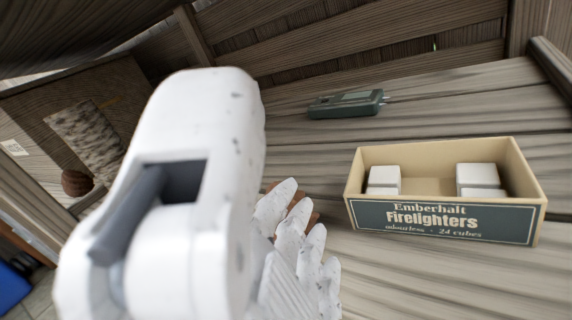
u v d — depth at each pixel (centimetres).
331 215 25.4
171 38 78.1
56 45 70.8
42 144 56.9
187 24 69.1
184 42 76.6
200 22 69.6
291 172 34.6
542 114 27.0
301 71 70.1
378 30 51.0
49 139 57.9
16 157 76.9
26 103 54.9
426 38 52.3
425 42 52.8
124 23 70.2
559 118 25.7
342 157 33.3
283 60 64.9
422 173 24.7
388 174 24.0
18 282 182.6
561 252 15.9
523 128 26.3
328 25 54.8
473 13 42.9
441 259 18.1
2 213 96.2
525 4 37.9
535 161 22.3
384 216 20.3
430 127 32.1
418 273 17.8
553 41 44.1
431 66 50.5
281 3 56.6
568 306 13.7
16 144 65.4
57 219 44.4
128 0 54.3
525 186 17.0
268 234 10.7
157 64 88.4
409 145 23.5
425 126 32.7
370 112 39.7
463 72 41.9
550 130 25.1
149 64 90.4
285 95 71.2
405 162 24.7
